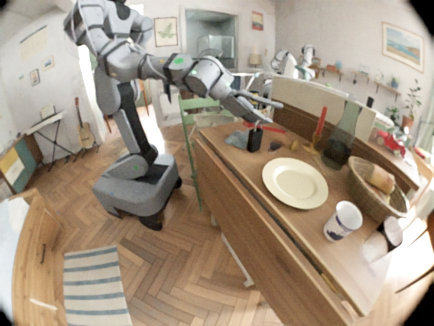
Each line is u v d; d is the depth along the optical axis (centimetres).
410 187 15.9
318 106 47.5
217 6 165.9
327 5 100.7
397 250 40.4
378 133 31.0
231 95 38.8
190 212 113.0
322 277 17.2
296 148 47.3
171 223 104.6
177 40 181.4
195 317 51.0
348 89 150.7
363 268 13.2
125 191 81.8
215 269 76.1
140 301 55.8
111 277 64.7
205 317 51.0
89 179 143.8
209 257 83.0
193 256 83.7
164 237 94.7
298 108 57.2
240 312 52.3
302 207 27.1
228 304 57.2
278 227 28.3
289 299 23.9
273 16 202.9
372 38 71.1
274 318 45.6
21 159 103.4
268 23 210.8
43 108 130.4
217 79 43.1
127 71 40.1
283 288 26.2
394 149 25.4
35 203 61.7
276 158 44.8
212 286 67.1
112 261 74.4
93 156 185.2
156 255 83.1
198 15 299.3
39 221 59.8
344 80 151.0
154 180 112.7
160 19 151.4
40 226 59.1
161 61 37.7
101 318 38.8
